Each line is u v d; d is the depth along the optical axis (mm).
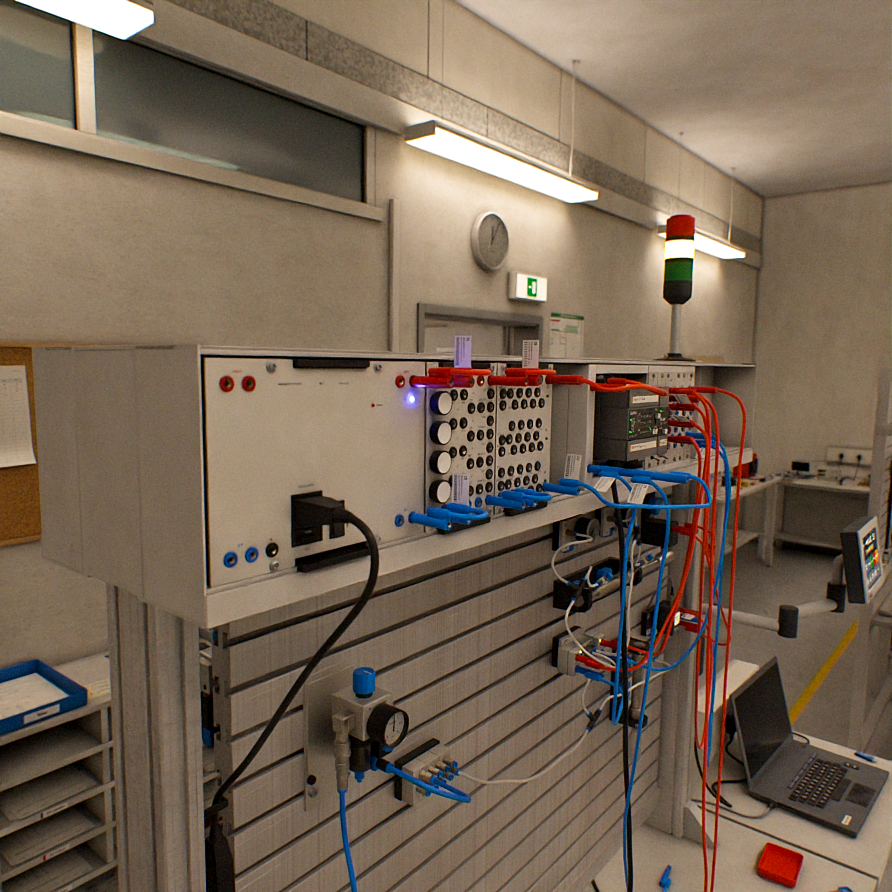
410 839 958
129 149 2306
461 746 1015
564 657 1160
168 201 2441
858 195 6812
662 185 5450
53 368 658
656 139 5302
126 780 666
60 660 2291
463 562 1002
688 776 1616
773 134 5366
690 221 1505
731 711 1935
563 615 1239
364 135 3124
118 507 600
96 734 2073
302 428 583
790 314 7275
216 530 528
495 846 1108
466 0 3456
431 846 980
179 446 531
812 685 4218
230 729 710
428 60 3355
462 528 745
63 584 2279
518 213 4039
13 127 2046
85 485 636
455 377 683
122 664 651
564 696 1267
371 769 815
